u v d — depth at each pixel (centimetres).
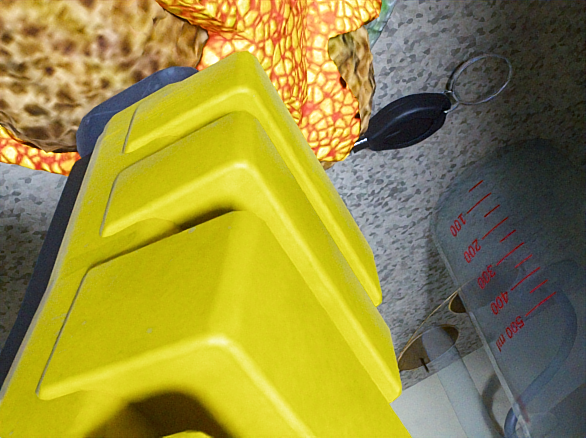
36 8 9.6
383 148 33.8
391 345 5.9
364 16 14.3
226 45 11.8
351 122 14.7
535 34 33.3
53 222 5.7
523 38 33.2
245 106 5.4
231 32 11.4
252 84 5.4
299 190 5.3
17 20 9.6
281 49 12.4
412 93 33.3
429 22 30.4
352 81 15.4
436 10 30.0
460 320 53.3
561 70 36.0
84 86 10.6
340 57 14.8
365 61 15.8
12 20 9.5
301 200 5.2
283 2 12.0
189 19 10.8
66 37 10.0
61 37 10.0
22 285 33.2
